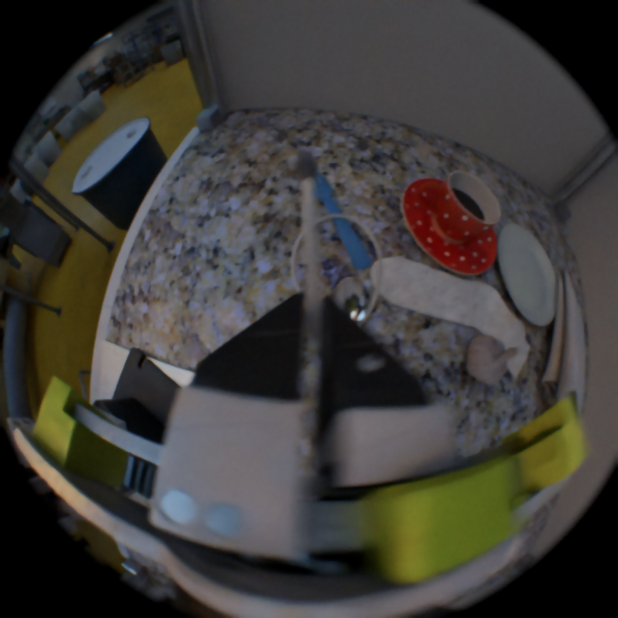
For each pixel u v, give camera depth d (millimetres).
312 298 88
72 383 862
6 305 570
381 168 307
